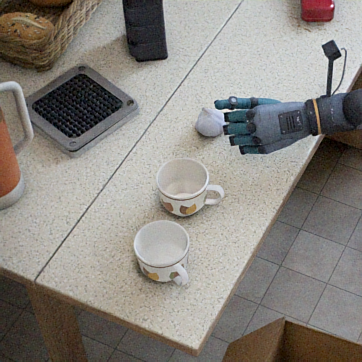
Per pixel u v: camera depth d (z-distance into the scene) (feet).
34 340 7.044
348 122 4.822
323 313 7.243
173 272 4.345
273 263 7.535
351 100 4.801
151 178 4.878
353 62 5.473
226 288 4.453
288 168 4.941
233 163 4.956
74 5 5.330
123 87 5.302
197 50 5.511
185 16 5.704
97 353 6.984
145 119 5.146
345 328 7.161
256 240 4.637
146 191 4.822
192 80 5.349
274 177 4.900
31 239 4.613
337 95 4.846
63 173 4.888
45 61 5.286
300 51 5.524
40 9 5.691
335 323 7.188
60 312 5.084
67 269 4.504
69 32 5.438
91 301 4.391
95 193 4.806
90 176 4.878
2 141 4.440
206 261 4.550
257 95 5.283
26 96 5.242
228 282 4.475
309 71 5.417
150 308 4.374
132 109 5.102
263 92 5.299
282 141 4.813
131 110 5.098
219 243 4.621
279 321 5.929
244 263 4.548
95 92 5.187
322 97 4.816
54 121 5.024
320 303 7.301
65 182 4.849
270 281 7.423
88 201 4.772
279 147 4.817
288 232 7.736
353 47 5.556
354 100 4.790
